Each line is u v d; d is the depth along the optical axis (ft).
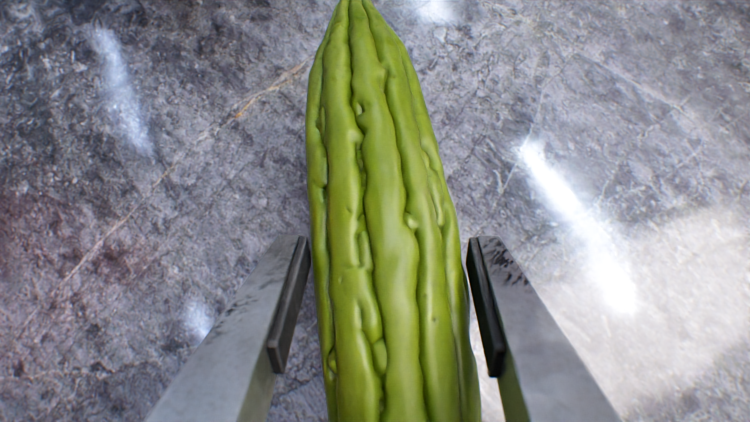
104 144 0.818
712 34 0.762
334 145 0.307
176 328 0.713
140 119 0.825
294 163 0.771
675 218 0.685
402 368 0.266
